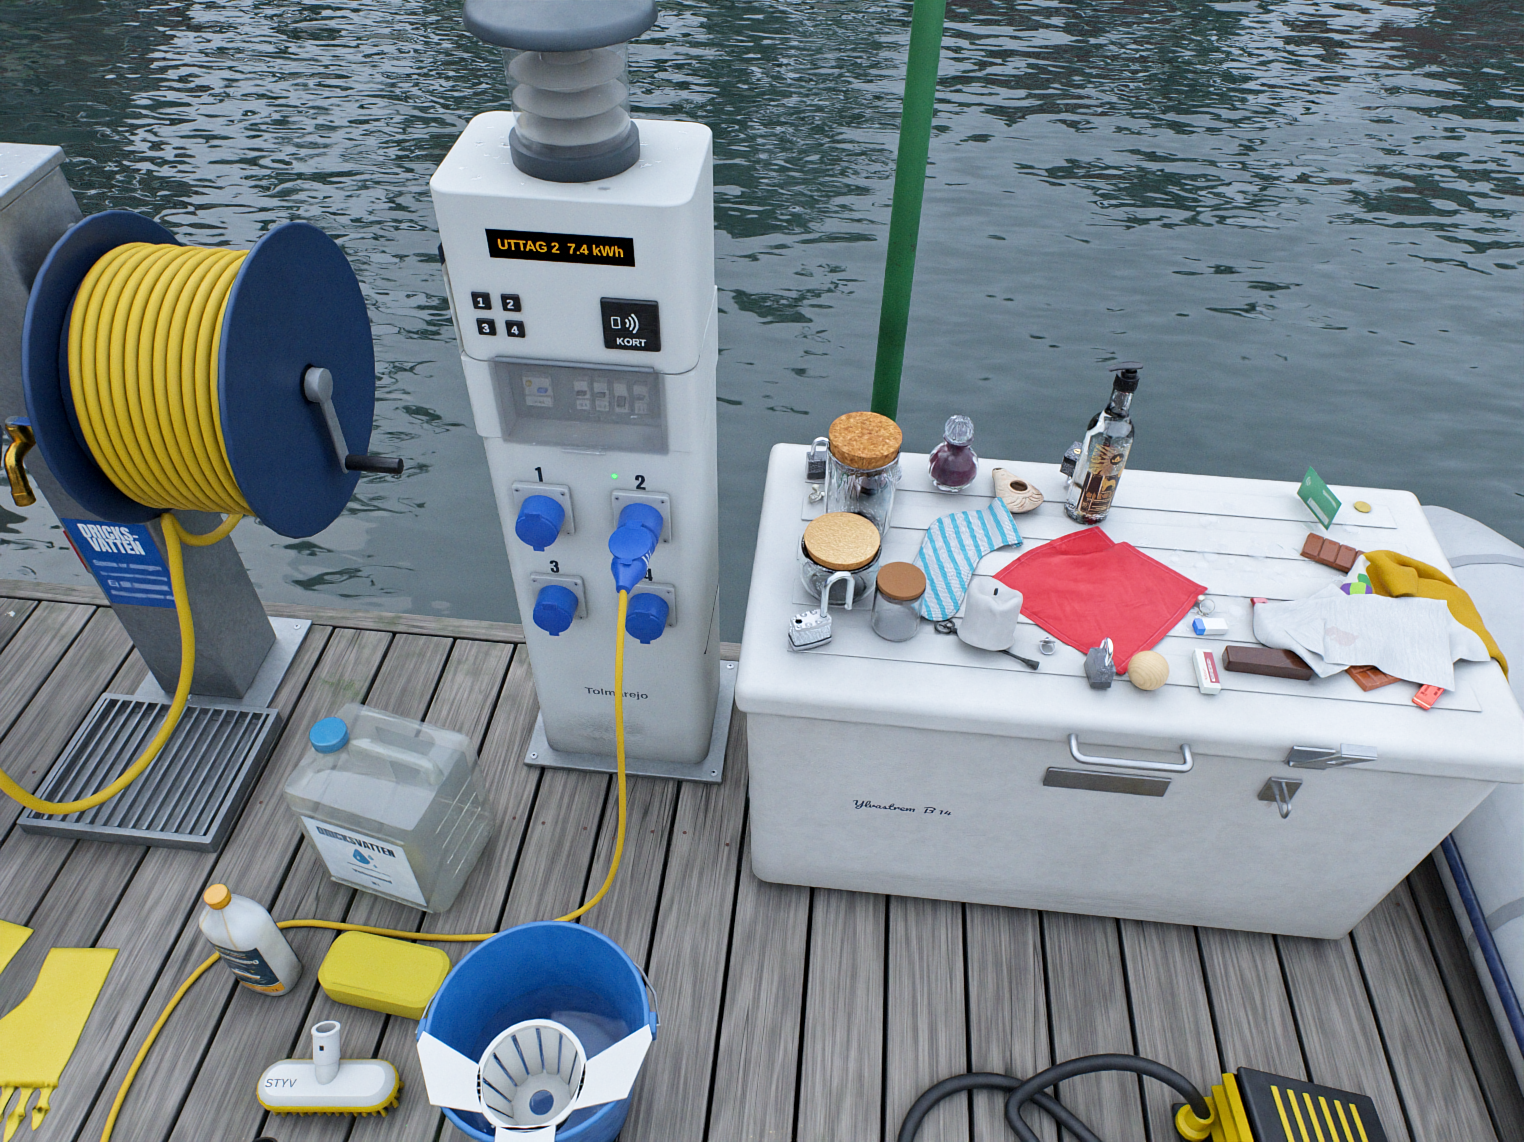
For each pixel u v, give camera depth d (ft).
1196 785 4.686
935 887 5.596
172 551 5.538
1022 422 11.201
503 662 6.936
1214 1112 4.896
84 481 4.893
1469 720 4.414
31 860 5.904
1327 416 11.347
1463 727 4.389
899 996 5.437
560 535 5.060
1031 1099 5.054
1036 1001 5.430
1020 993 5.458
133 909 5.708
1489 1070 5.224
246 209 14.196
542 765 6.349
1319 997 5.466
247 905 4.991
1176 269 13.441
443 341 12.099
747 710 4.563
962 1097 5.101
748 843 6.036
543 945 4.882
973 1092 5.124
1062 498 5.333
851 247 13.714
